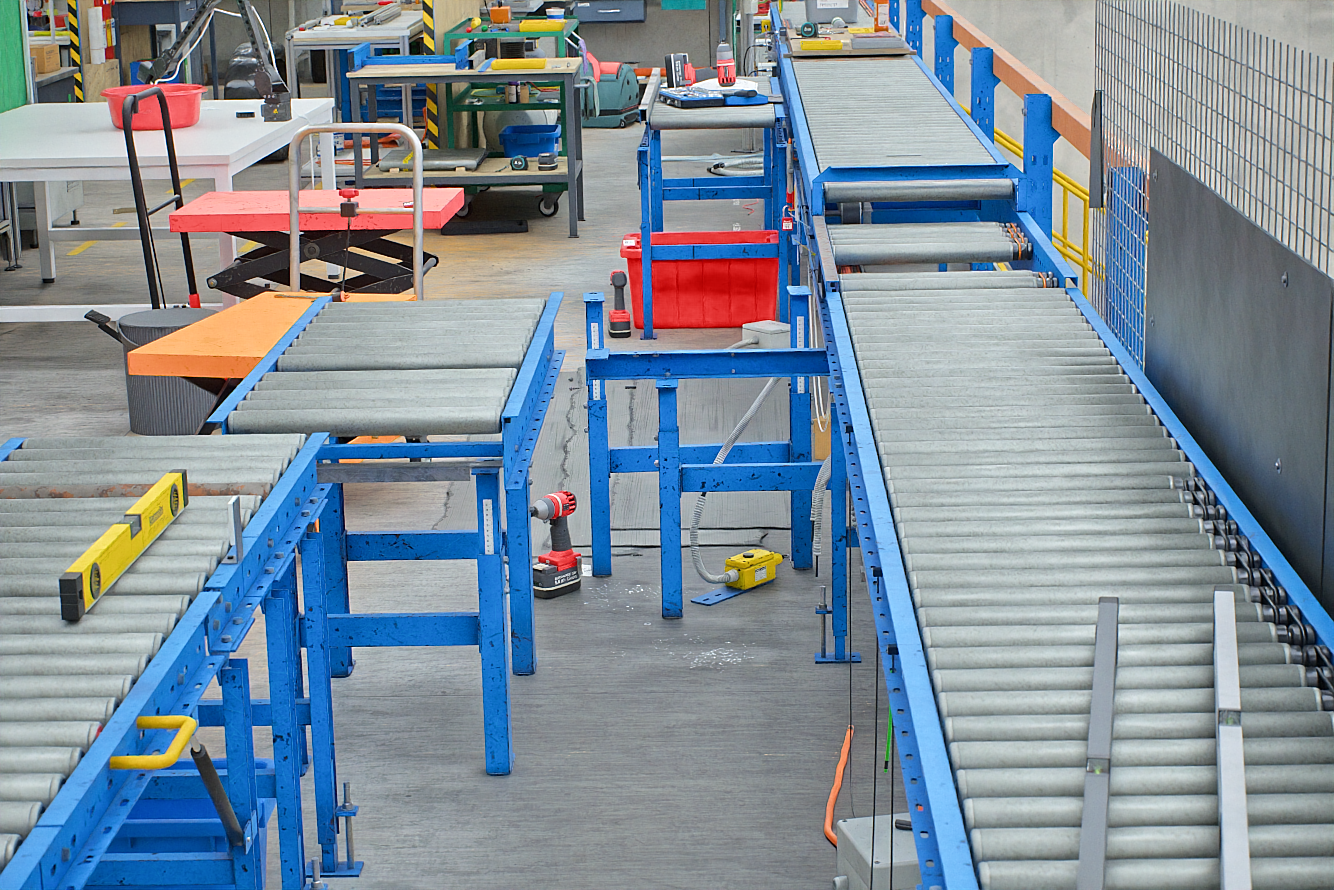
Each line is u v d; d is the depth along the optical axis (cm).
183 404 774.4
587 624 580.1
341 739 509.0
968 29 1006.0
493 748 486.2
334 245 803.2
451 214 815.2
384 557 543.9
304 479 432.3
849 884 420.3
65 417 806.3
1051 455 411.9
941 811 264.4
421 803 474.0
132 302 1009.8
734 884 433.9
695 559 590.7
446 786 482.3
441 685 540.3
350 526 668.6
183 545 371.1
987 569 353.9
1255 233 384.0
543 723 515.5
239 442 437.2
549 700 529.3
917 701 298.1
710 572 618.8
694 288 923.2
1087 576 345.7
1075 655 312.8
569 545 604.8
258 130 927.2
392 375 489.1
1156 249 476.4
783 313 905.7
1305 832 255.0
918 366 486.2
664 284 923.0
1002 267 1913.0
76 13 1405.7
